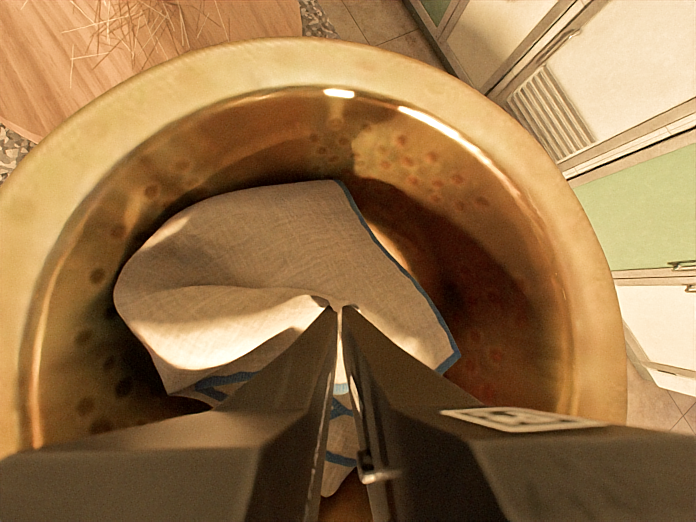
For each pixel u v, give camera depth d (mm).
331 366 69
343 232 149
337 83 100
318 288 125
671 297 908
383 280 136
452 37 1109
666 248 852
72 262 84
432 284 197
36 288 76
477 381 142
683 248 816
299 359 54
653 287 939
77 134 80
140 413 111
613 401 96
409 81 102
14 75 151
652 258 898
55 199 78
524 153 105
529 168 106
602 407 96
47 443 75
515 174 107
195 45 171
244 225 121
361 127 120
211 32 174
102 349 100
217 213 118
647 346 1062
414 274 205
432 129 109
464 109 105
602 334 100
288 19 185
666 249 853
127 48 164
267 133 117
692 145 697
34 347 76
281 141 126
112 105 82
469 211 134
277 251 123
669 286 897
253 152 126
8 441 69
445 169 125
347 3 1212
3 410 70
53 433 77
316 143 133
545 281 111
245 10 181
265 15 182
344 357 82
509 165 107
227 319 91
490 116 105
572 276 104
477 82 1115
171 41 169
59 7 161
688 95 661
